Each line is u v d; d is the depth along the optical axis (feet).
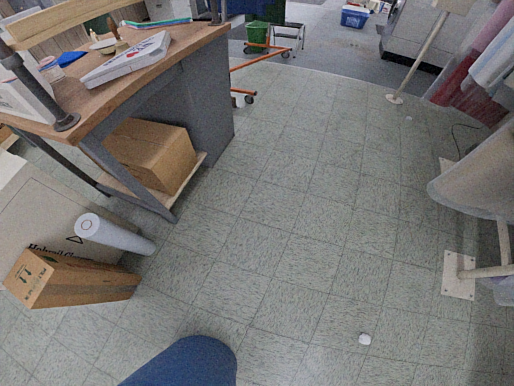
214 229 3.908
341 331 2.823
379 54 8.285
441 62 6.833
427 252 3.460
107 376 2.372
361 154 4.824
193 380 1.391
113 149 2.928
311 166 4.648
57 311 2.937
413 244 3.576
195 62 2.510
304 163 4.696
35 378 2.182
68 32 5.912
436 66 7.092
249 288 3.307
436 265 3.299
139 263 3.539
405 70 7.469
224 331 2.905
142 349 2.689
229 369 2.006
